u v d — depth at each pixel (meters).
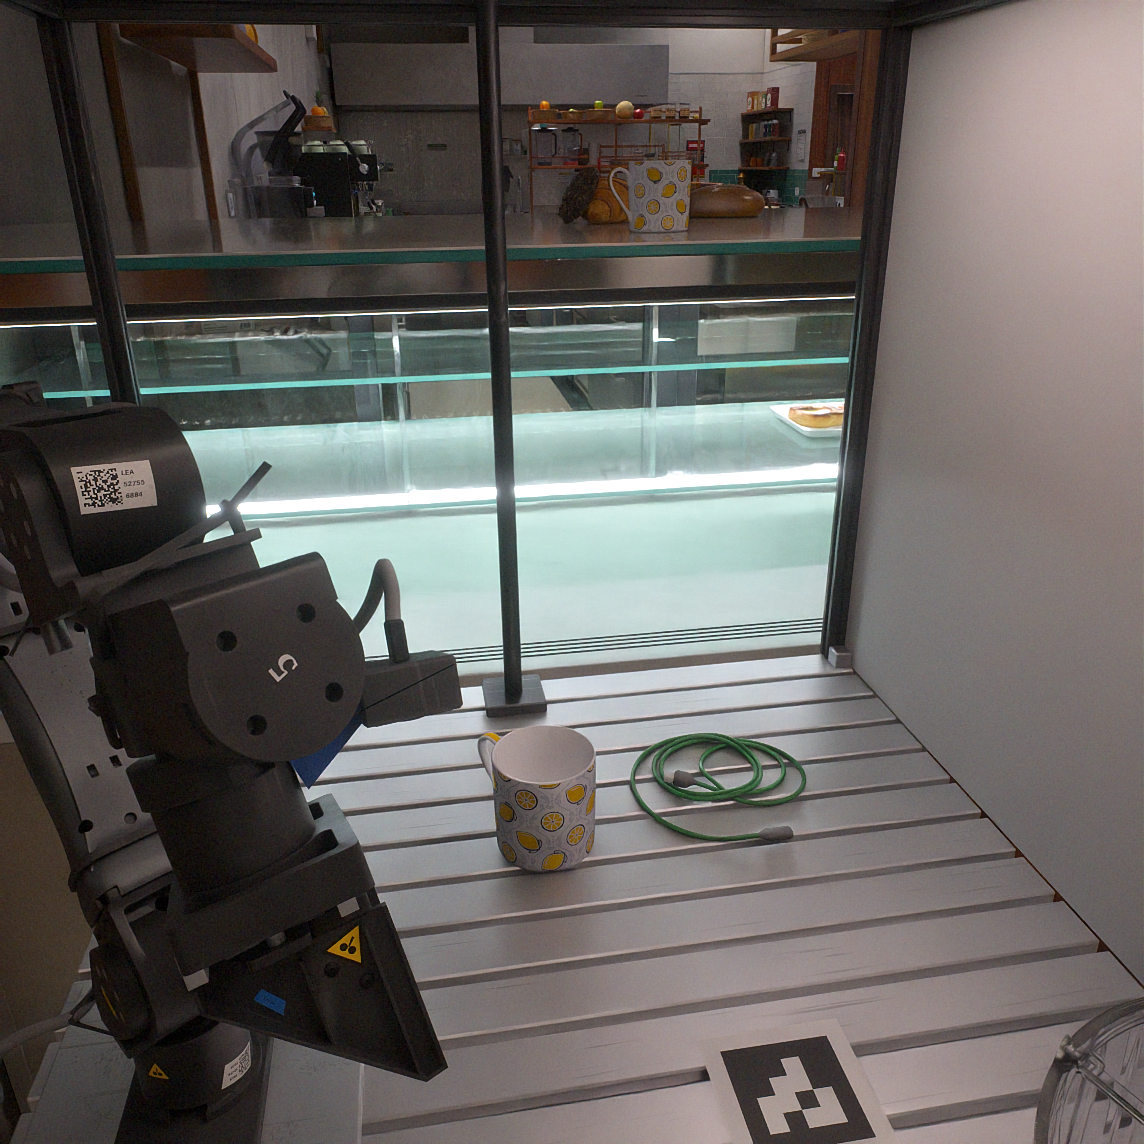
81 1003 0.508
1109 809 0.647
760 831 0.767
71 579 0.339
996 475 0.745
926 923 0.682
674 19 0.781
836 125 10.396
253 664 0.305
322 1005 0.373
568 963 0.657
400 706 0.393
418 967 0.651
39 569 0.344
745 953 0.659
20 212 1.735
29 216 1.775
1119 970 0.641
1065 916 0.687
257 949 0.360
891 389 0.899
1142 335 0.586
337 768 0.868
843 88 10.169
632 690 0.990
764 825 0.786
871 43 3.318
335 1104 0.546
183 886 0.371
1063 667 0.683
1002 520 0.742
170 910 0.355
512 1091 0.562
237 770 0.373
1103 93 0.603
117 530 0.348
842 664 1.026
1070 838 0.690
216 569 0.360
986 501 0.761
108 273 0.783
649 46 10.361
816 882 0.733
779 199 10.603
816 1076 0.569
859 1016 0.609
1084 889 0.679
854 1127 0.539
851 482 0.973
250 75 4.614
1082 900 0.682
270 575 0.314
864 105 3.400
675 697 0.976
